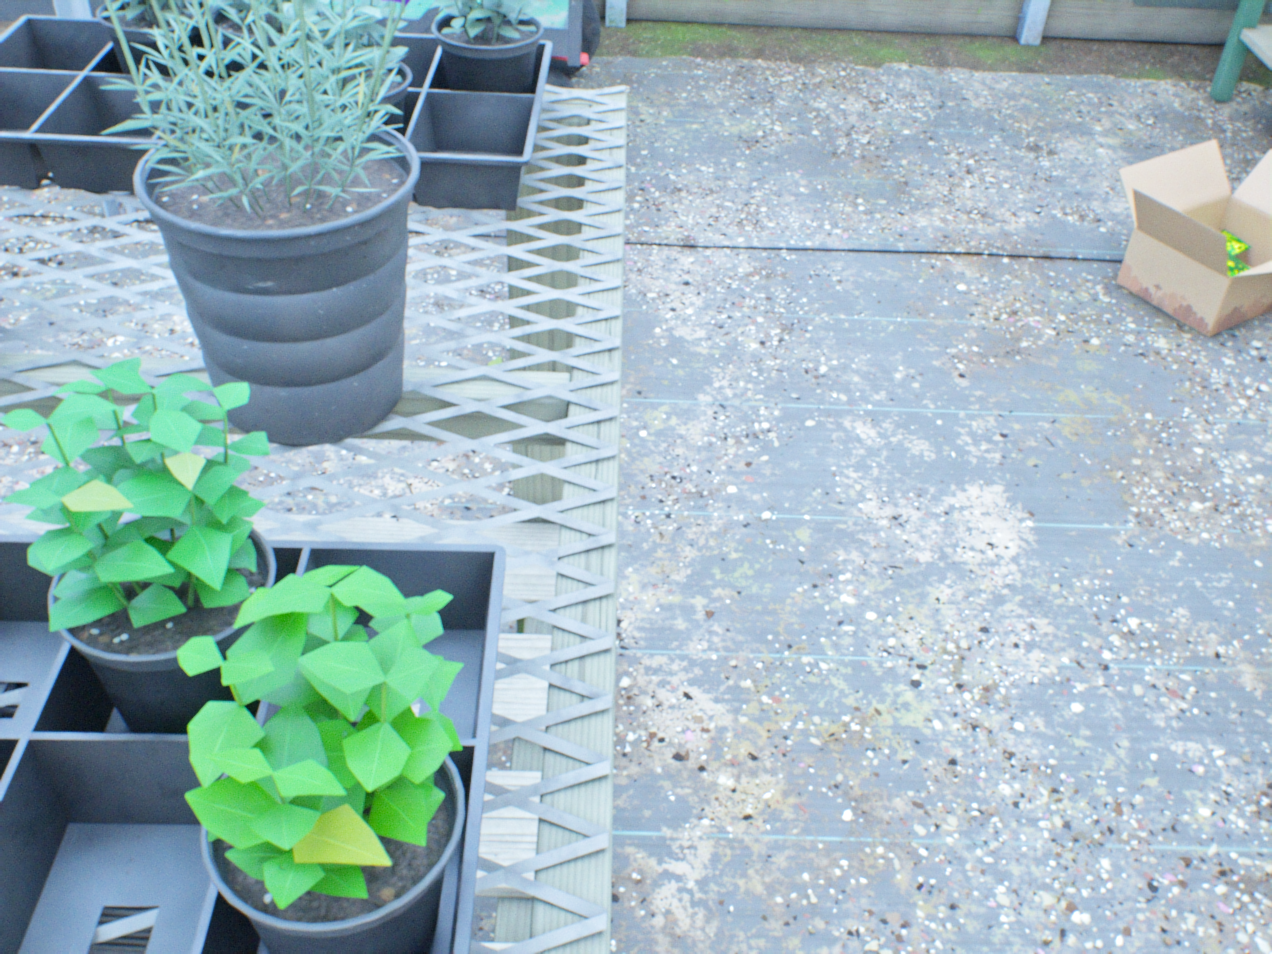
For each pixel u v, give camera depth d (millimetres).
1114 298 2624
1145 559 2003
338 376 822
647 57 3529
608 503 833
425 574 711
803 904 1504
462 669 708
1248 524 2081
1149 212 2497
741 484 2104
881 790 1637
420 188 1110
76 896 590
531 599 1534
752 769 1654
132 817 619
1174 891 1540
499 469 2107
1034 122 3299
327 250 749
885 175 3021
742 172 3000
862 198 2923
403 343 872
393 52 1104
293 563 705
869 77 3487
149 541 592
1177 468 2189
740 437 2203
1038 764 1680
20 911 572
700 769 1650
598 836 628
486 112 1193
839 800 1622
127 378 573
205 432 607
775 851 1559
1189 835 1604
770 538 2003
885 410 2283
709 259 2678
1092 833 1600
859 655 1818
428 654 454
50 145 1086
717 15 3725
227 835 462
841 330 2483
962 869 1551
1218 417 2311
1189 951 1478
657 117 3221
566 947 588
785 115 3265
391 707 468
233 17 773
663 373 2343
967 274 2675
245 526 612
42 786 600
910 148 3144
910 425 2252
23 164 1101
